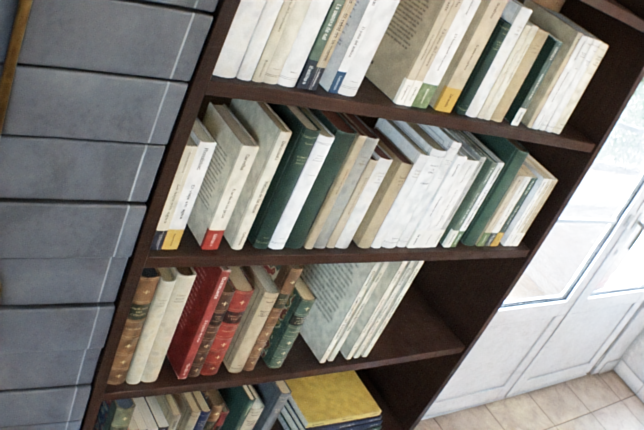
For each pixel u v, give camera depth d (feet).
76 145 3.012
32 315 3.458
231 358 4.920
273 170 3.928
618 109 5.158
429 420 9.614
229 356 4.941
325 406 6.418
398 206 4.669
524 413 10.557
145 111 3.076
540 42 4.341
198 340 4.542
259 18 3.298
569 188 5.531
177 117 3.325
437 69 4.047
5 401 3.753
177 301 4.215
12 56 2.526
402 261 4.987
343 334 5.339
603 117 5.269
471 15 3.904
